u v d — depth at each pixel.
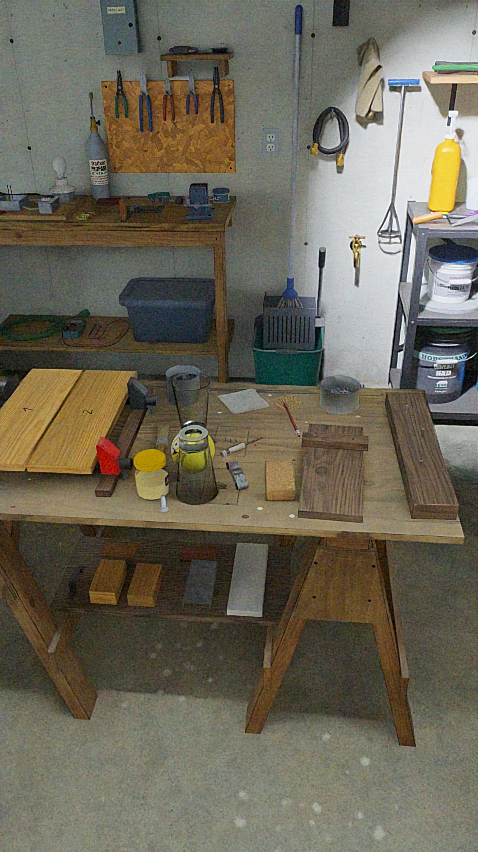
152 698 1.903
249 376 3.506
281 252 3.153
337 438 1.575
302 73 2.762
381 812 1.624
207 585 1.811
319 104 2.815
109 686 1.939
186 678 1.957
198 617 1.763
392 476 1.513
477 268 3.098
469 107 2.764
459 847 1.554
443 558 2.353
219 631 2.100
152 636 2.089
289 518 1.398
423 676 1.947
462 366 3.013
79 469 1.451
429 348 2.951
